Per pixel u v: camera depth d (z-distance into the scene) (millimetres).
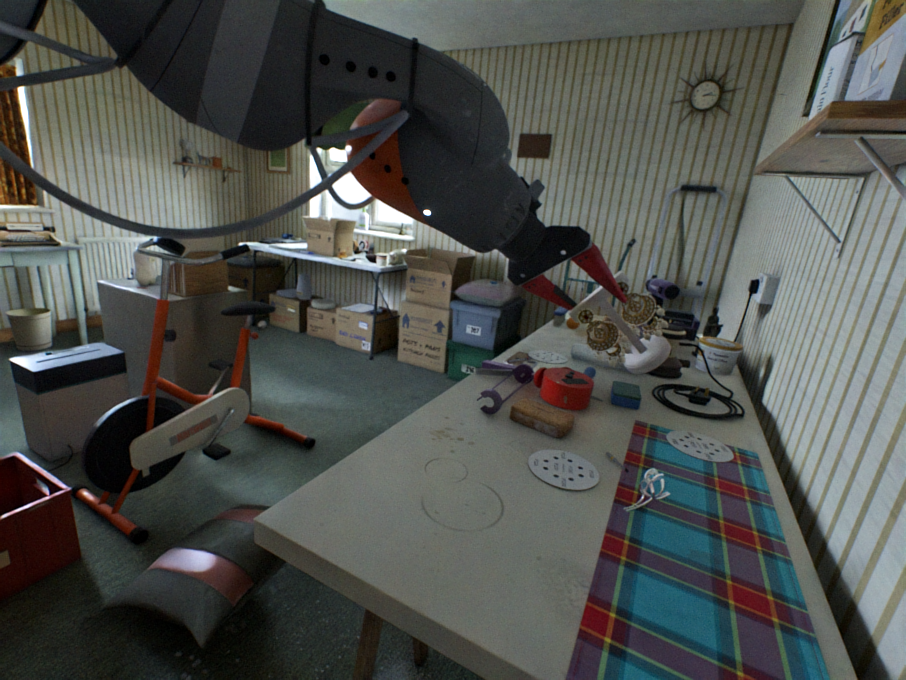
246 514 1425
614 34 2801
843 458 676
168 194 3981
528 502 678
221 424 1868
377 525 600
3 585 1279
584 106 3004
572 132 3073
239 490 1857
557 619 485
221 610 1118
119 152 3579
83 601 1310
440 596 500
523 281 588
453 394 1047
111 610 1291
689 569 573
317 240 3590
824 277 957
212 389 1996
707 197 2785
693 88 2673
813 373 887
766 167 866
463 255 3491
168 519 1660
